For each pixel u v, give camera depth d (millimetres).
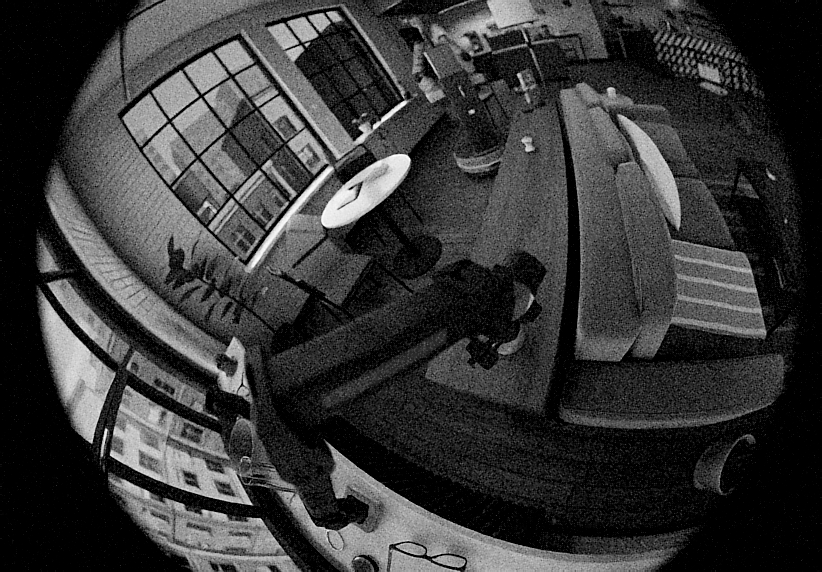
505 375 470
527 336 501
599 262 441
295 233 1547
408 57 3377
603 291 401
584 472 599
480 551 184
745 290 274
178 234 1246
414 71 1720
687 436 372
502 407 645
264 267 1936
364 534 264
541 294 545
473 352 407
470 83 1605
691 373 275
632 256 394
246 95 1583
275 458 119
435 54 1428
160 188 1050
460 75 1554
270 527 254
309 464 144
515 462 795
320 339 187
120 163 648
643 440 527
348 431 945
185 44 733
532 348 477
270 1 1202
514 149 1007
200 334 1250
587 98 833
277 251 2043
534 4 3026
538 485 665
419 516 273
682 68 1507
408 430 1141
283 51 1679
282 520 296
